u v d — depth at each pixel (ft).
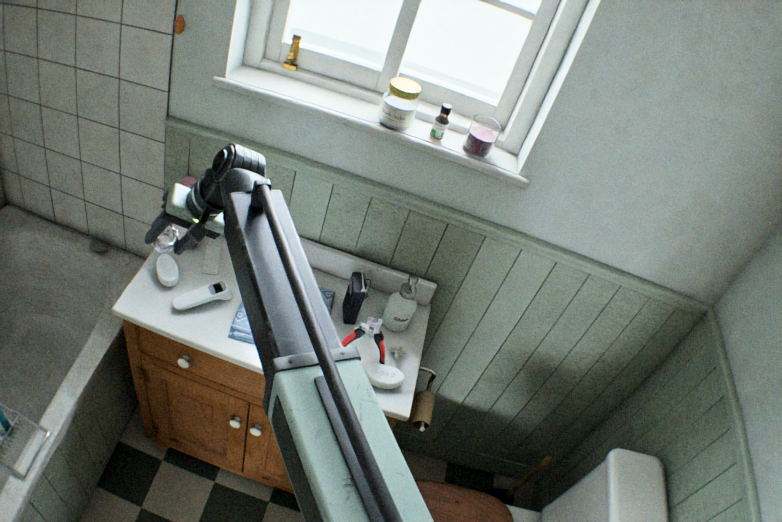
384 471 1.540
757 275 3.782
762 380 3.324
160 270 4.094
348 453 1.542
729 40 2.887
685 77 3.144
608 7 2.984
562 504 4.513
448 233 4.314
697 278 4.164
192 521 5.124
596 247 4.180
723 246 3.908
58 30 3.655
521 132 3.999
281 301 1.937
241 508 5.421
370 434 1.621
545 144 3.708
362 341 4.287
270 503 5.570
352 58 3.978
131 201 4.747
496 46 3.825
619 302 4.438
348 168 4.148
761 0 2.635
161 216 2.731
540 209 4.062
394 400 3.966
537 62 3.667
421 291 4.643
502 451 6.247
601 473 4.086
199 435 4.988
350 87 4.030
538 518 4.870
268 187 2.198
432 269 4.585
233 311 4.133
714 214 3.747
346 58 3.968
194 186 2.677
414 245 4.457
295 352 1.796
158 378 4.417
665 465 4.107
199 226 2.573
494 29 3.741
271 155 4.082
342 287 4.645
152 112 4.067
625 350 4.794
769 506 2.708
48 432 3.574
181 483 5.402
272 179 4.285
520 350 5.033
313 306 1.963
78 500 4.384
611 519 3.601
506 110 4.095
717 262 4.018
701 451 3.699
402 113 3.744
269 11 3.721
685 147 3.467
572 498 4.382
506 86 3.966
